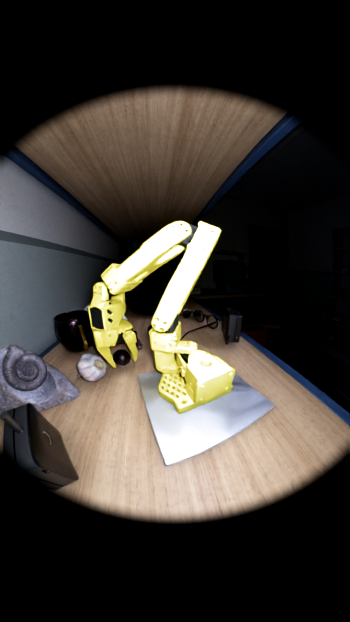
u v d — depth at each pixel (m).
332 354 1.114
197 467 0.069
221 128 0.116
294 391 0.142
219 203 1.745
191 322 0.484
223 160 0.217
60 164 0.159
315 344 1.410
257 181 1.184
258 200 1.676
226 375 0.130
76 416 0.118
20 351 0.114
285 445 0.070
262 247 2.014
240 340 0.333
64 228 0.360
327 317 1.301
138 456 0.081
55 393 0.129
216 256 1.953
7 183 0.096
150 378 0.204
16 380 0.095
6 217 0.133
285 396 0.139
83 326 0.264
